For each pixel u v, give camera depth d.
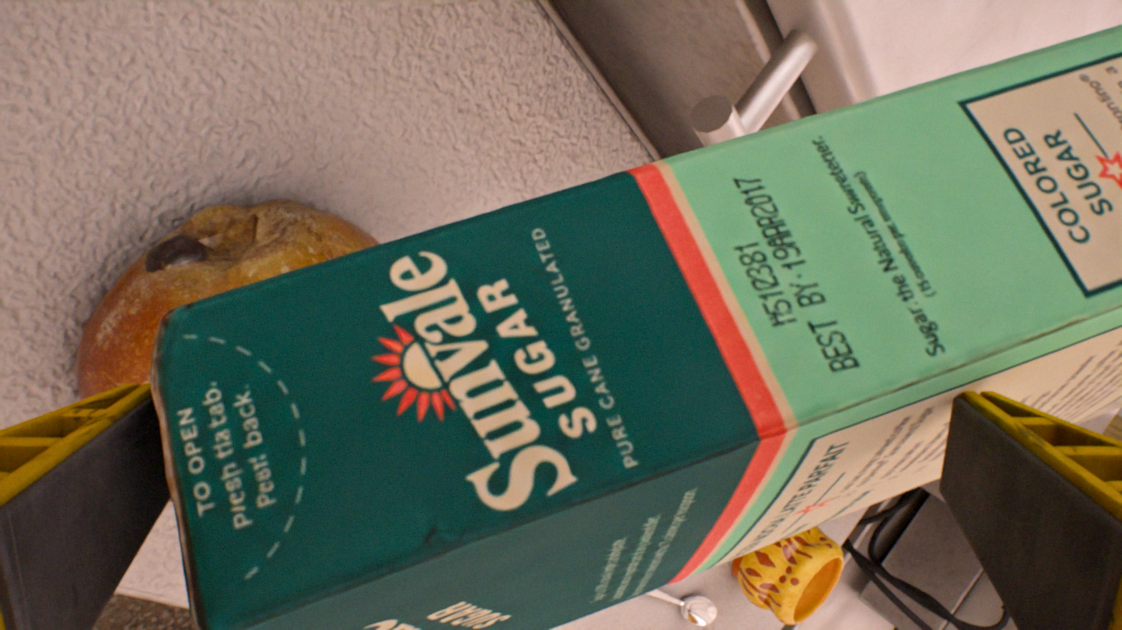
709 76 0.330
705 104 0.256
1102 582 0.085
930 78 0.299
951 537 1.011
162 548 0.329
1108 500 0.086
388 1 0.292
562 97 0.360
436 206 0.343
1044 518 0.095
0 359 0.261
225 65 0.267
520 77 0.342
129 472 0.107
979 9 0.300
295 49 0.279
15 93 0.234
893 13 0.267
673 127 0.406
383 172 0.321
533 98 0.351
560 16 0.368
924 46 0.287
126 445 0.106
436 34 0.310
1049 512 0.094
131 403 0.110
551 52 0.347
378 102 0.307
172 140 0.266
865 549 1.014
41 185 0.248
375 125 0.310
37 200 0.249
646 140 0.435
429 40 0.309
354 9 0.286
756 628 0.777
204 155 0.275
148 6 0.246
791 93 0.306
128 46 0.247
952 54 0.301
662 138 0.430
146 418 0.112
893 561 1.028
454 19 0.312
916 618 0.853
